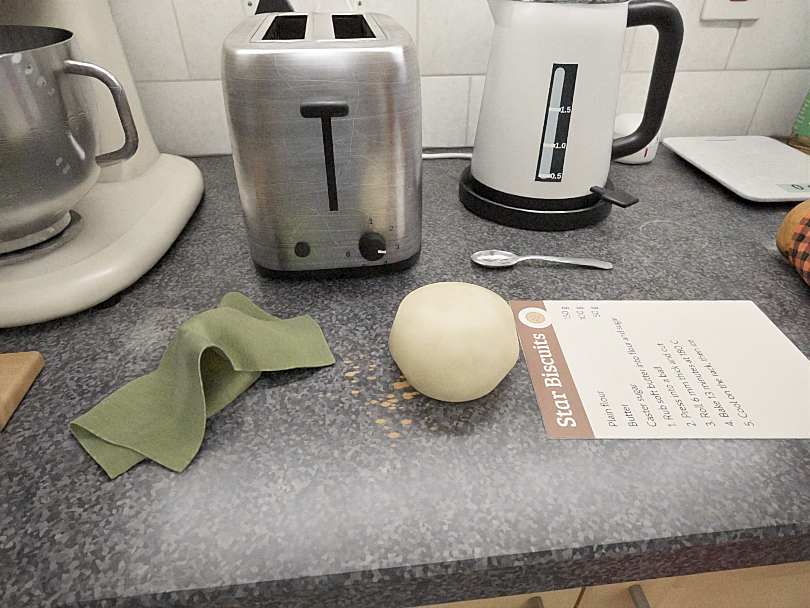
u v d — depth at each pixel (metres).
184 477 0.290
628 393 0.345
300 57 0.356
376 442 0.311
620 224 0.554
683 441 0.313
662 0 0.498
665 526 0.267
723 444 0.311
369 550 0.256
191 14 0.620
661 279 0.463
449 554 0.254
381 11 0.641
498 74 0.506
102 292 0.411
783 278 0.466
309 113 0.344
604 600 0.336
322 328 0.402
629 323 0.408
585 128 0.498
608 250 0.507
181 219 0.514
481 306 0.333
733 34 0.704
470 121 0.734
